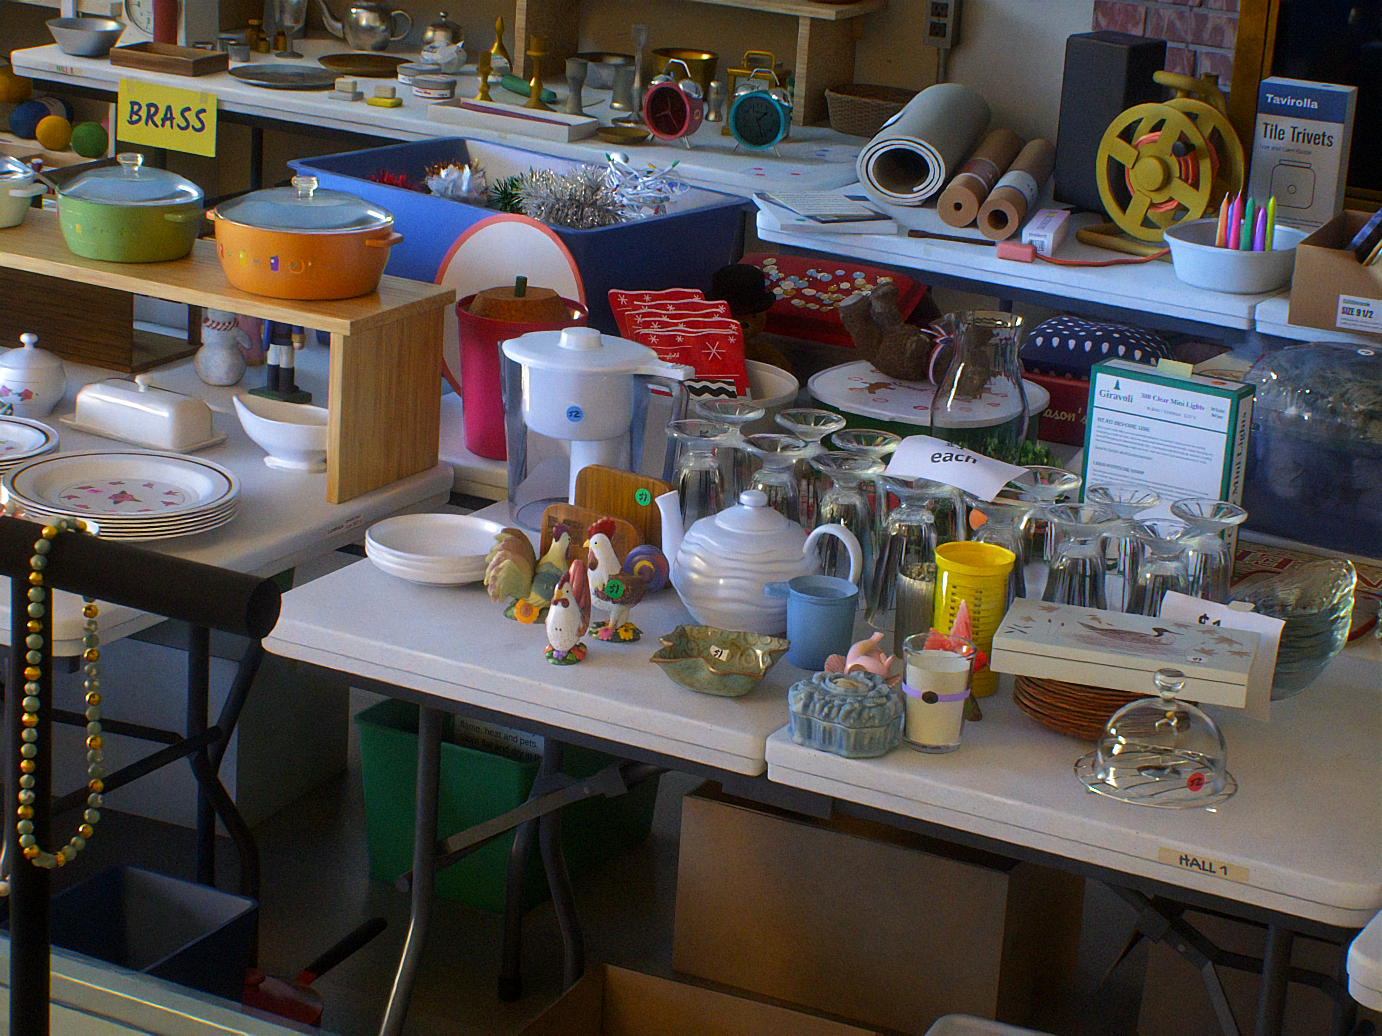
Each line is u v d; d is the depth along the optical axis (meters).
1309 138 5.487
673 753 3.180
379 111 6.223
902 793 3.062
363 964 4.309
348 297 3.787
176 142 6.438
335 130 6.314
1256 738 3.208
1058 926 4.327
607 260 4.161
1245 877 2.912
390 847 4.547
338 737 4.935
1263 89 5.499
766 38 6.638
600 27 6.817
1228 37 5.862
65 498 3.623
